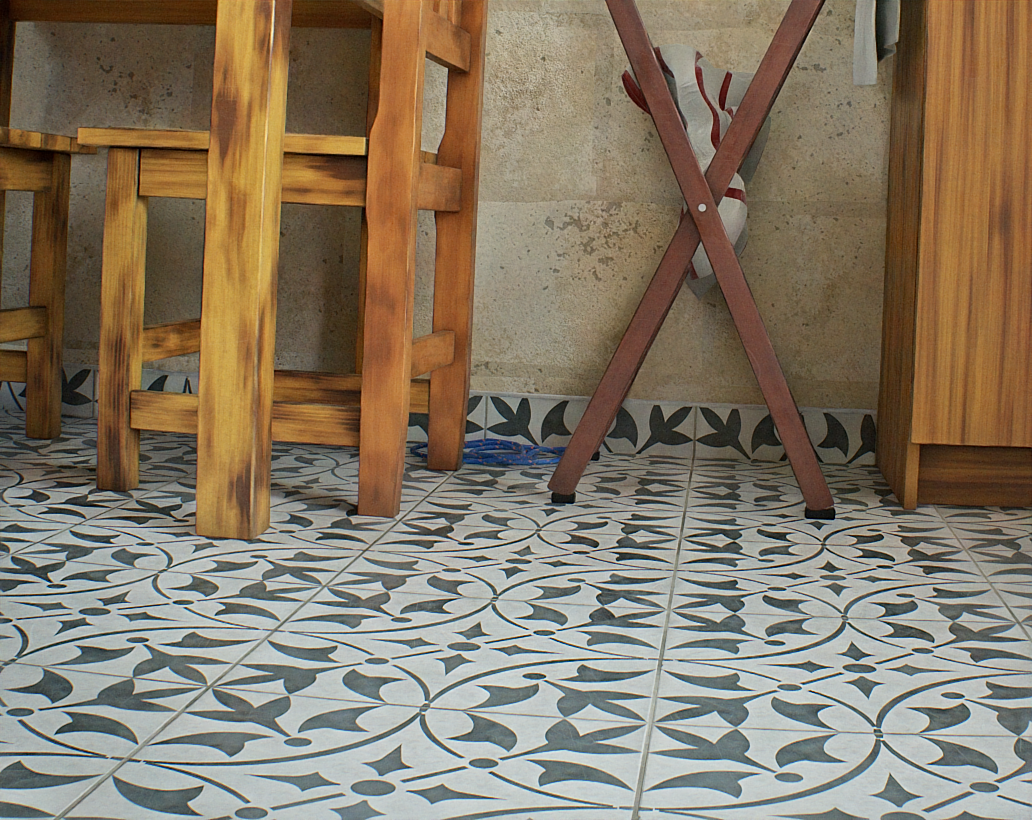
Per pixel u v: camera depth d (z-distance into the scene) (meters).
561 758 0.968
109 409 1.775
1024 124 1.925
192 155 1.783
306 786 0.886
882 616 1.380
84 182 2.402
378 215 1.748
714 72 2.271
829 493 1.853
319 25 2.315
